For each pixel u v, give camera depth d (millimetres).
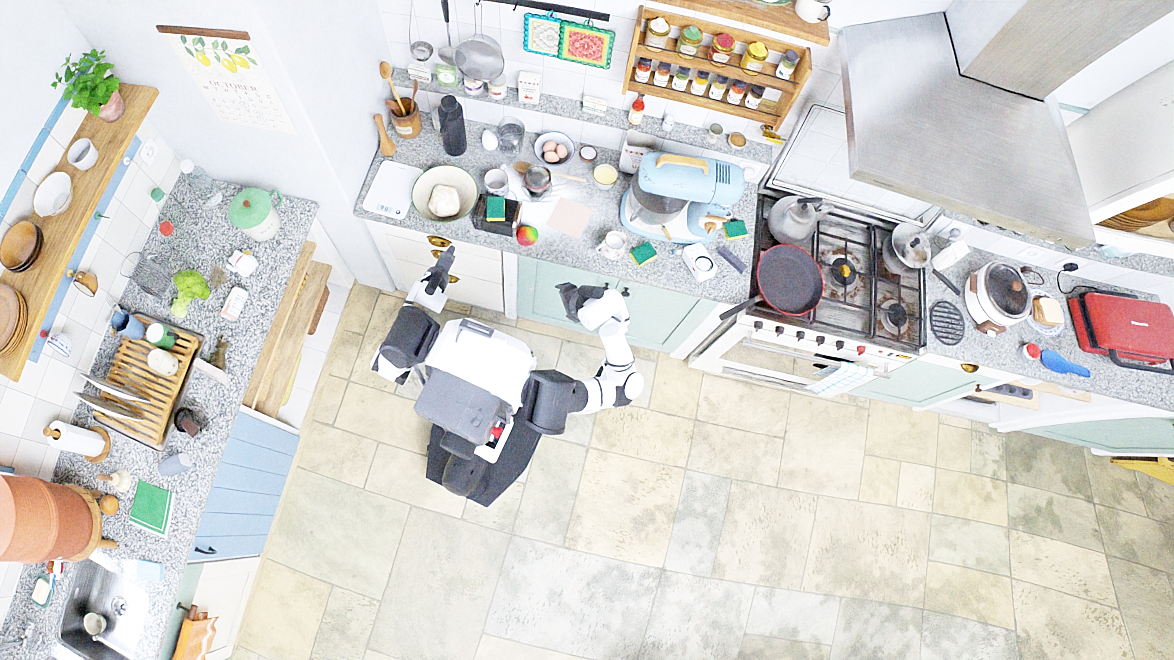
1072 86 1270
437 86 2245
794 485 2484
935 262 1918
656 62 1867
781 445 2570
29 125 1502
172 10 1403
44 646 1623
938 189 1218
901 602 2169
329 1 1673
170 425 1947
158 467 1837
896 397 2420
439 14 1967
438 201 2148
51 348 1763
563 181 2216
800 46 1576
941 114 1189
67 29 1541
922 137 1211
